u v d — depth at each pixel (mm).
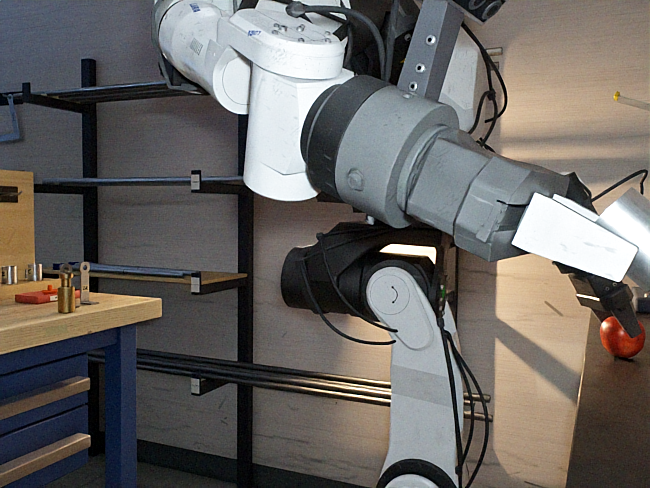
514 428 2004
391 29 451
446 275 1059
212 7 566
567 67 1889
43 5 2788
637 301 1534
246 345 2361
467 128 936
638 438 683
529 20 1929
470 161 346
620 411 774
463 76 901
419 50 393
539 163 1935
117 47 2622
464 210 330
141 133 2590
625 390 866
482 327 2032
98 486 2436
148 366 2280
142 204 2605
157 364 2331
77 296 1412
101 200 2699
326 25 728
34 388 1178
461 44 899
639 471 596
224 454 2487
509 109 1965
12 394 1135
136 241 2628
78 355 1278
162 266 2576
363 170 384
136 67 2585
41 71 2813
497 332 2013
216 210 2450
